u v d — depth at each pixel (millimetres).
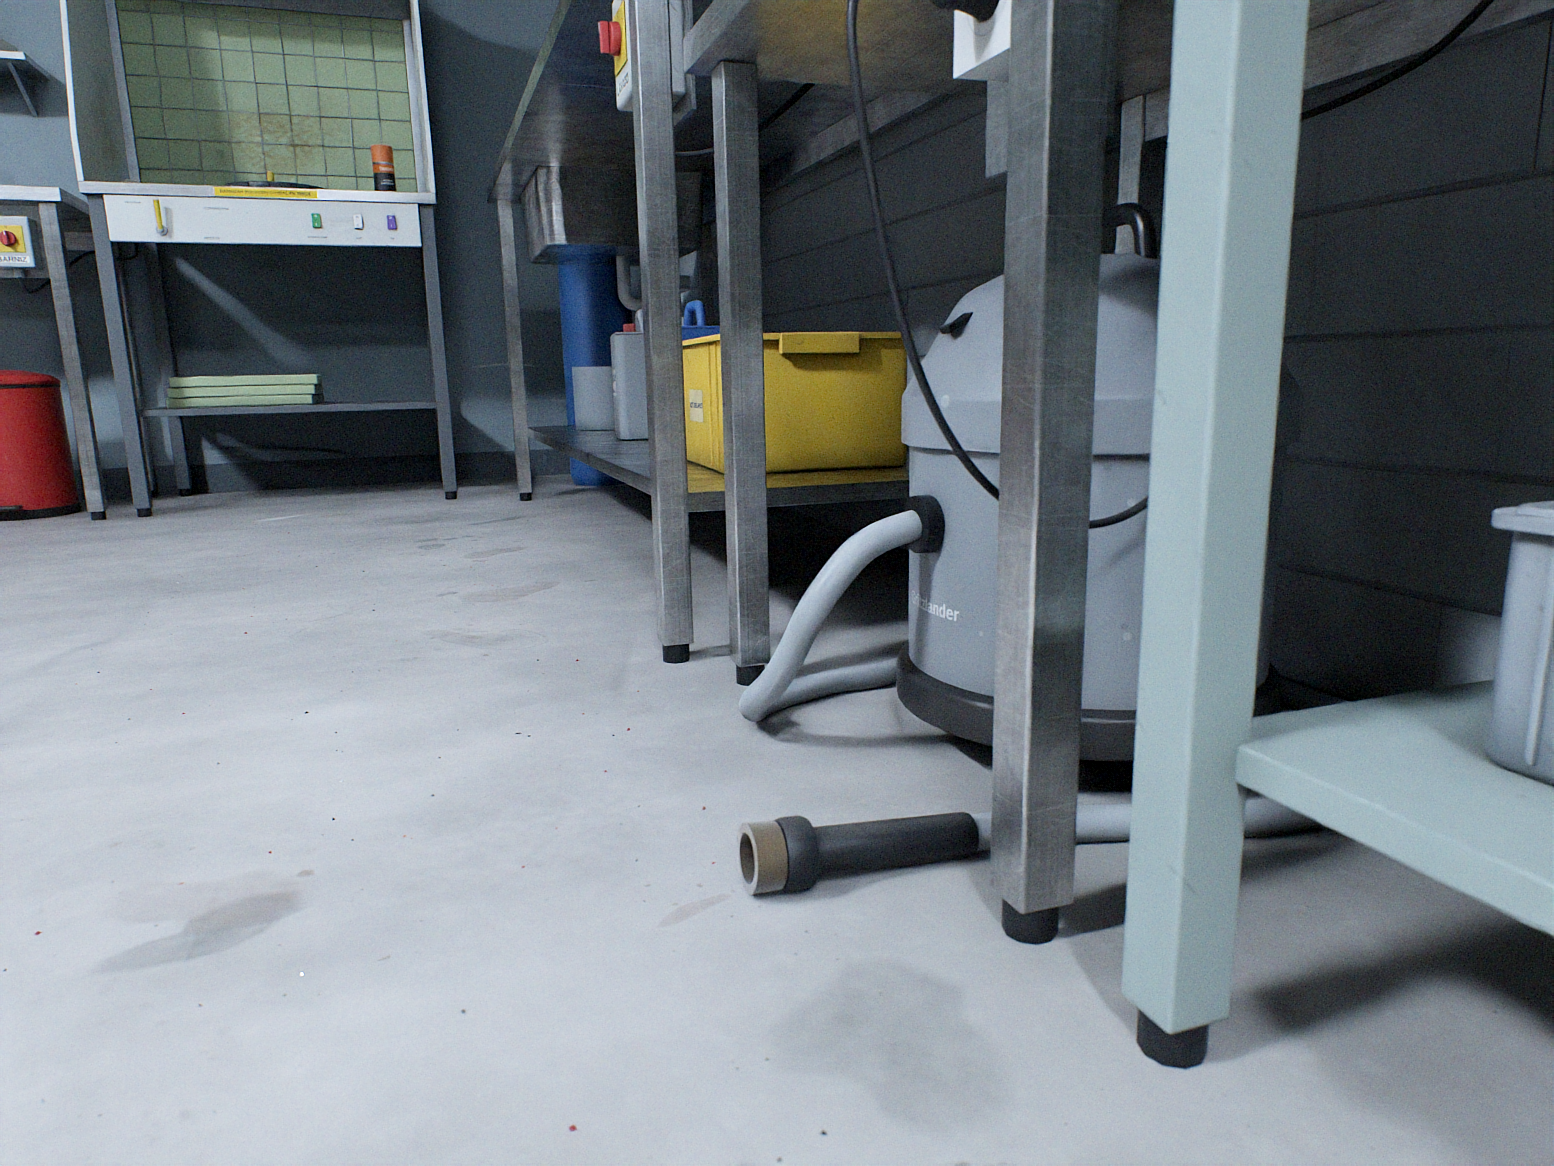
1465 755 482
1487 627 955
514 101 3599
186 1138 503
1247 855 769
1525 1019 572
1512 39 887
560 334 3798
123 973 646
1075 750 632
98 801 916
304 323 3513
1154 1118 503
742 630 1191
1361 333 1056
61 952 672
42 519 2903
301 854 804
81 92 2743
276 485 3579
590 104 1912
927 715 920
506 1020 590
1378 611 1063
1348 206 1058
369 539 2403
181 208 2780
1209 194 448
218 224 2815
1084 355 582
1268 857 765
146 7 3099
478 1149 492
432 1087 536
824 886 736
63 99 3177
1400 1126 494
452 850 805
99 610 1701
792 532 2369
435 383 3089
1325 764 475
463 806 888
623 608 1632
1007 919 664
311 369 3546
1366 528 1068
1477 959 630
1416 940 652
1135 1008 589
